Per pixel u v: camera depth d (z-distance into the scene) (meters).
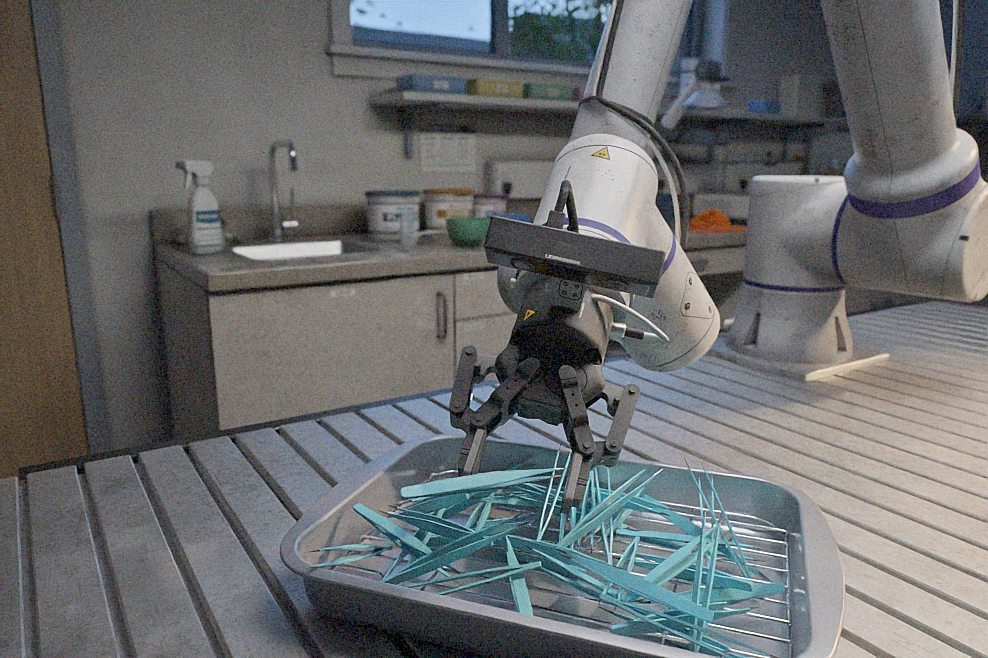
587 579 0.523
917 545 0.628
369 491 0.633
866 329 1.435
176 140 2.006
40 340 1.909
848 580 0.575
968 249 0.944
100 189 1.928
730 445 0.850
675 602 0.479
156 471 0.769
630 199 0.615
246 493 0.719
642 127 0.757
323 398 1.725
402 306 1.794
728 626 0.516
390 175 2.375
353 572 0.581
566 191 0.530
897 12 0.812
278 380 1.655
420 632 0.488
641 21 0.790
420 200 2.453
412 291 1.801
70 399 1.975
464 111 2.480
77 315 1.943
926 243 0.962
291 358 1.662
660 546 0.623
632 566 0.549
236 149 2.097
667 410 0.964
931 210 0.932
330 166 2.259
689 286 0.686
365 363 1.768
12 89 1.774
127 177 1.957
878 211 0.965
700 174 3.112
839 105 3.520
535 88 2.364
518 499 0.631
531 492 0.635
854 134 0.946
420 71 2.350
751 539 0.603
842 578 0.492
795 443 0.854
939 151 0.910
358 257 1.761
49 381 1.939
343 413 0.956
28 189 1.831
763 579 0.574
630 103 0.789
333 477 0.756
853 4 0.822
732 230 2.422
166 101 1.974
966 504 0.703
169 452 0.818
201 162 1.762
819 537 0.544
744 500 0.649
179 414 2.012
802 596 0.485
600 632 0.433
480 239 1.980
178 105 1.992
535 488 0.635
